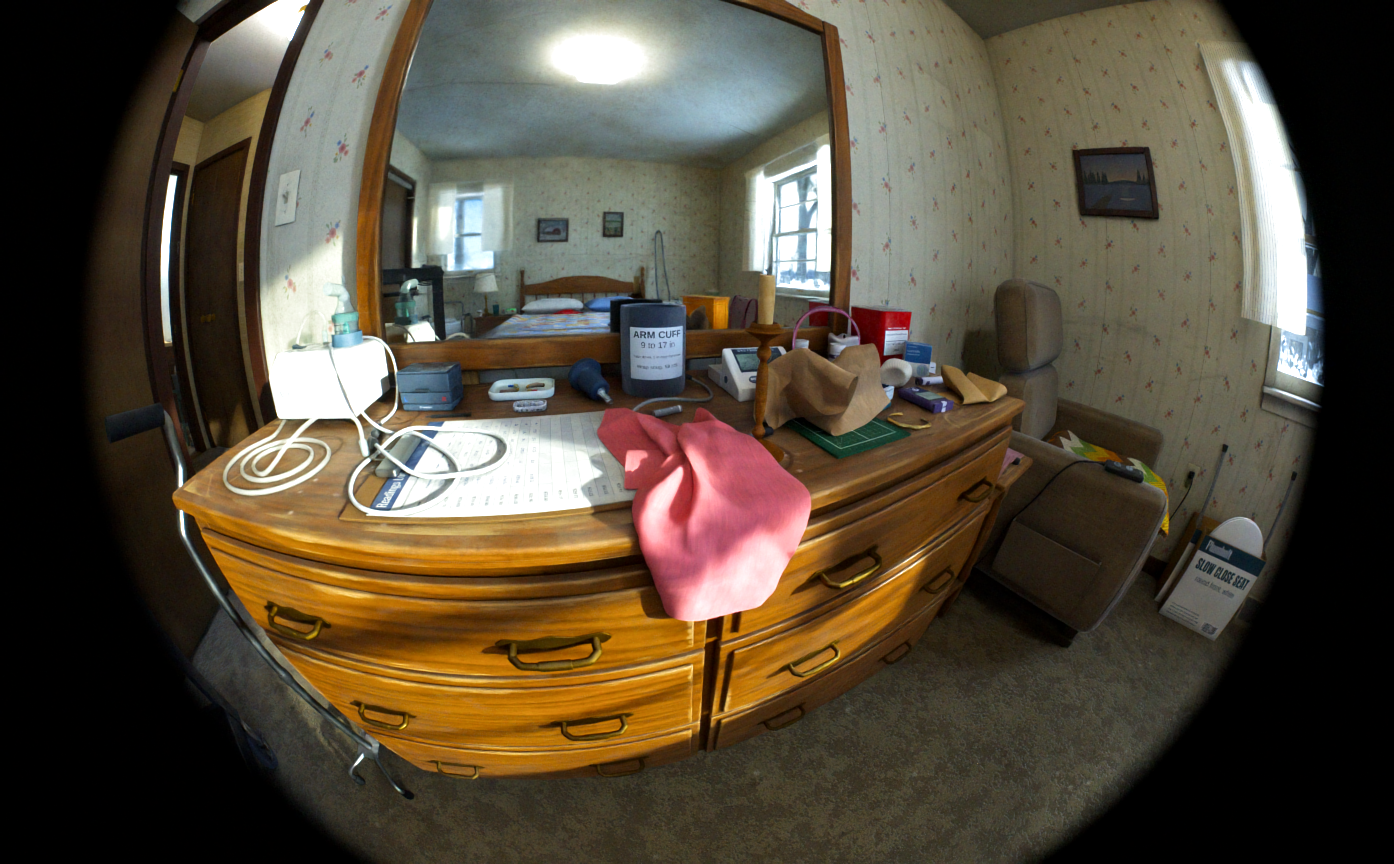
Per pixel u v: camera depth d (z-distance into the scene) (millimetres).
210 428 751
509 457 325
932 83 889
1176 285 465
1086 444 738
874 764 333
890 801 216
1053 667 361
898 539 371
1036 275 1133
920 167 904
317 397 293
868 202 842
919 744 347
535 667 190
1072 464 536
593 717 258
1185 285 421
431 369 423
